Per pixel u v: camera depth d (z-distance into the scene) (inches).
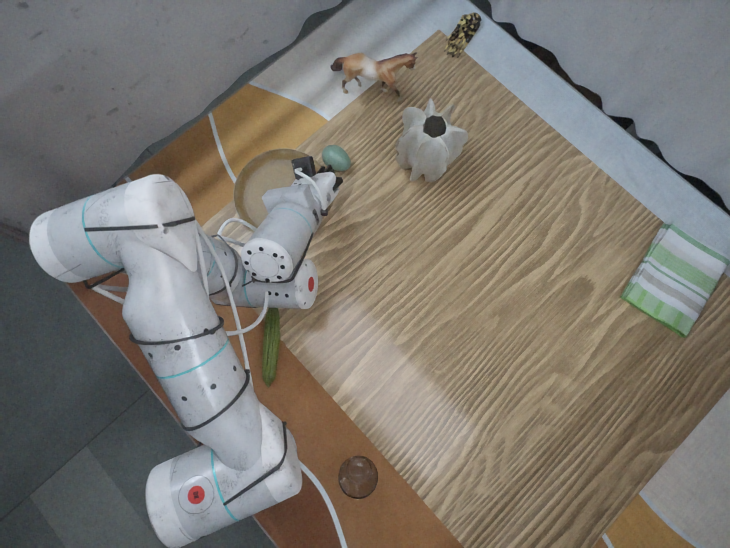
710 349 44.93
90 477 69.78
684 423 43.32
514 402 43.79
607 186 49.01
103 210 23.19
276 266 34.38
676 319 44.84
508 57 52.91
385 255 47.29
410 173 49.46
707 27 38.82
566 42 50.33
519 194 48.83
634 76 45.65
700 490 42.03
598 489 41.99
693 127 45.24
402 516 41.55
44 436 71.20
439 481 42.17
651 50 42.85
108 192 23.80
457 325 45.55
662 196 48.78
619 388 44.08
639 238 47.62
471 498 41.82
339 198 48.80
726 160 45.58
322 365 44.67
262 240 33.69
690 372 44.42
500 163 49.70
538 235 47.74
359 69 47.26
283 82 52.25
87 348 74.34
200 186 49.25
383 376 44.40
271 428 27.75
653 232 47.77
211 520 26.82
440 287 46.47
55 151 41.56
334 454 42.80
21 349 74.35
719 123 42.78
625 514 41.56
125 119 45.51
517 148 50.11
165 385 25.24
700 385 44.13
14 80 35.20
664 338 45.19
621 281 46.55
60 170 43.79
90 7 34.95
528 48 87.42
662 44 41.59
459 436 43.08
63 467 70.14
